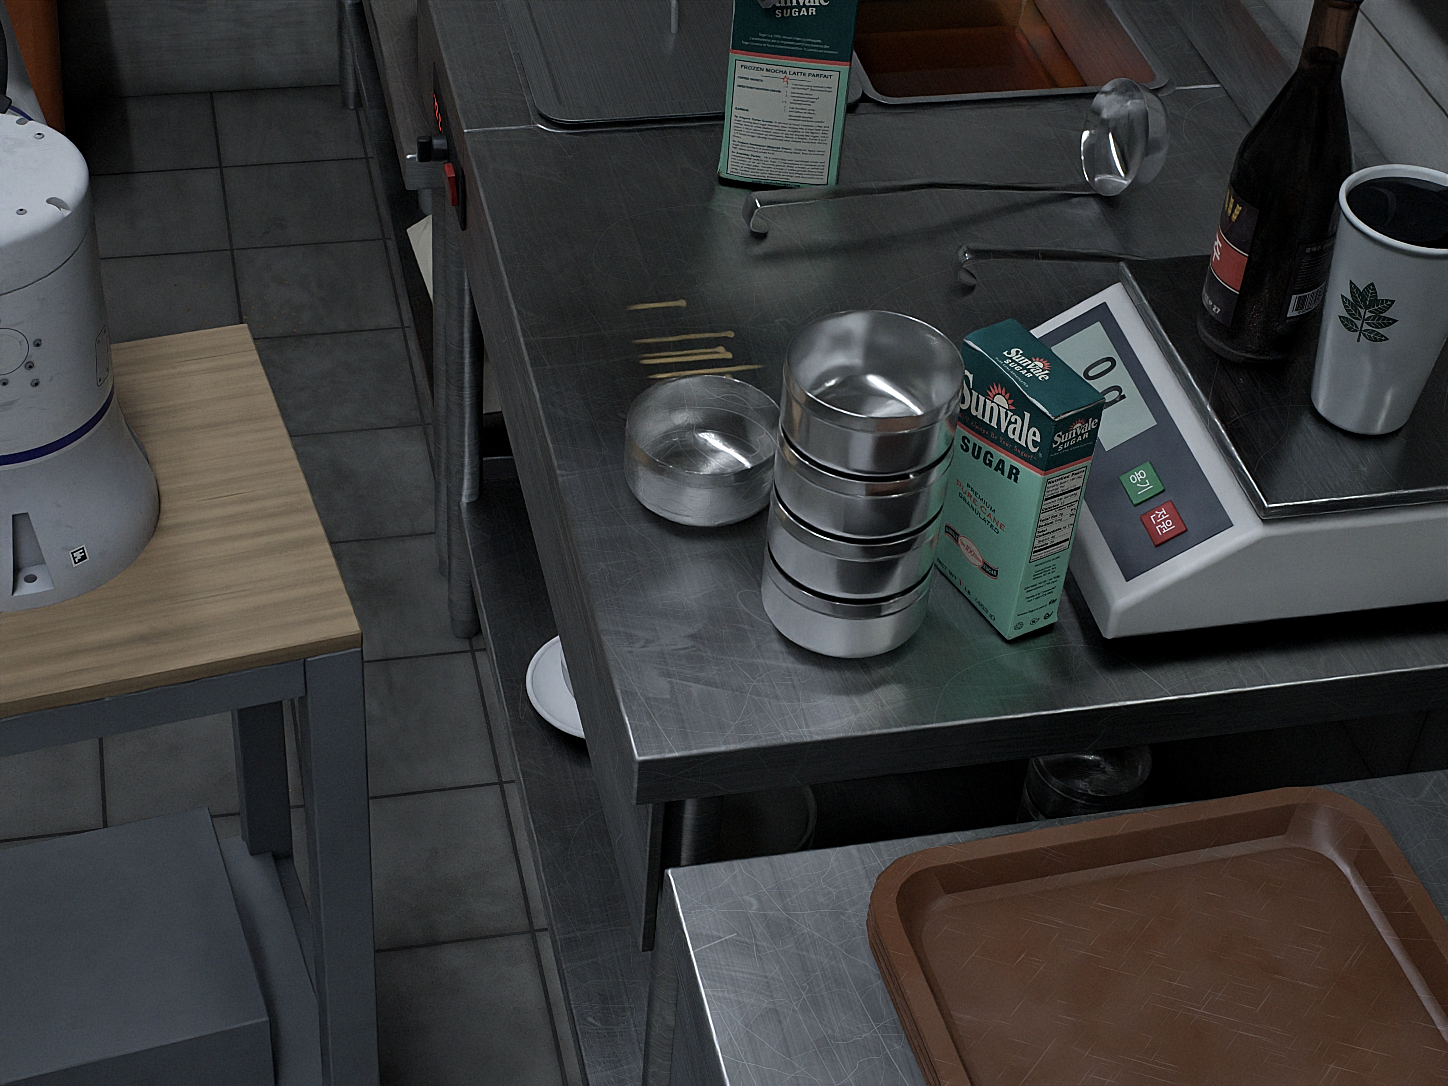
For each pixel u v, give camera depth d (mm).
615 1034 2062
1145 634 1495
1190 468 1510
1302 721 1518
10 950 2020
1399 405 1481
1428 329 1436
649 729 1425
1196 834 1346
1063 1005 1266
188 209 3284
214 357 1876
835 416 1350
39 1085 1940
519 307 1728
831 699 1454
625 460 1563
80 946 2028
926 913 1305
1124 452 1544
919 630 1505
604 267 1772
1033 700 1465
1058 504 1441
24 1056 1942
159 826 2132
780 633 1494
